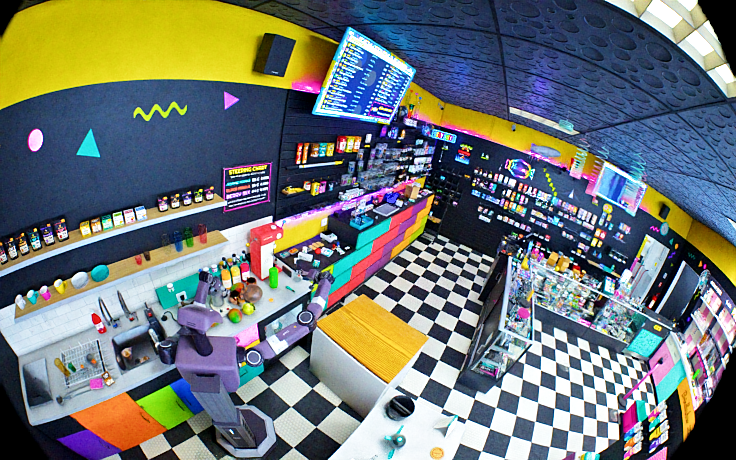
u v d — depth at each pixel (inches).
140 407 31.74
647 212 107.20
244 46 52.87
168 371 40.20
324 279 53.86
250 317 63.17
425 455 33.75
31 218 17.87
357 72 71.13
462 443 58.56
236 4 43.36
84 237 30.15
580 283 108.85
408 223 164.95
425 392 81.89
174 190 53.47
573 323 113.06
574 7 17.28
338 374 71.31
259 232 74.09
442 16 41.15
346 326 74.97
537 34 31.72
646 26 8.08
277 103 71.07
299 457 50.11
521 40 37.30
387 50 73.31
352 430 63.49
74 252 30.64
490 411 71.41
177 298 57.42
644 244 179.95
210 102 52.96
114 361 31.85
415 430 40.02
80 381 19.65
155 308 53.05
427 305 135.33
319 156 97.47
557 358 96.43
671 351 43.69
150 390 35.18
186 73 43.81
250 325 61.49
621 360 81.48
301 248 103.97
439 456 33.17
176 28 35.48
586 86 41.32
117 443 20.90
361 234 111.02
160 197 47.41
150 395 35.06
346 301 128.13
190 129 51.40
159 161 47.19
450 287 155.08
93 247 35.74
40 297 18.62
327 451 54.25
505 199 188.35
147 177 45.63
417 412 44.71
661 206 95.95
